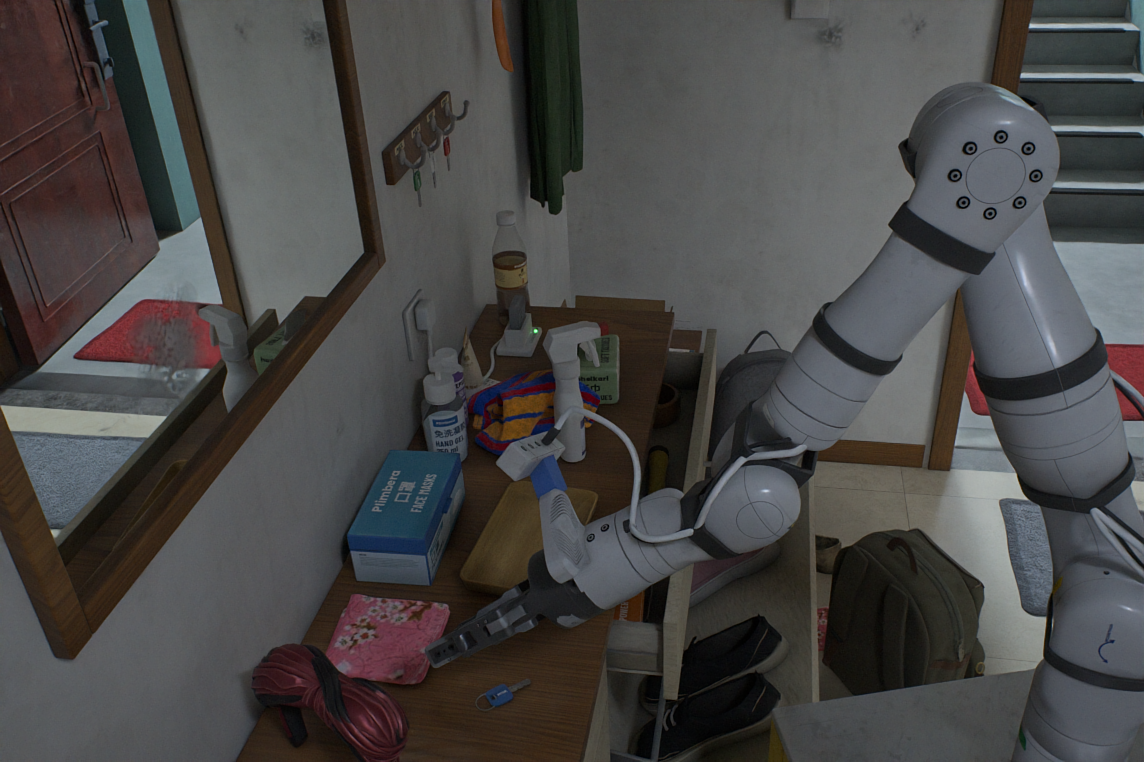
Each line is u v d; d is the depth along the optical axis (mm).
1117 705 870
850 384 782
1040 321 768
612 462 1512
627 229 2761
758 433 868
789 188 2623
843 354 770
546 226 2527
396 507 1320
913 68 2419
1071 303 773
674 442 1784
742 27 2439
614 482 1471
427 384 1461
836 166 2572
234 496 1081
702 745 1539
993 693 1168
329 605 1282
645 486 1682
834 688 2305
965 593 2004
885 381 2862
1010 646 2387
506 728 1108
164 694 970
